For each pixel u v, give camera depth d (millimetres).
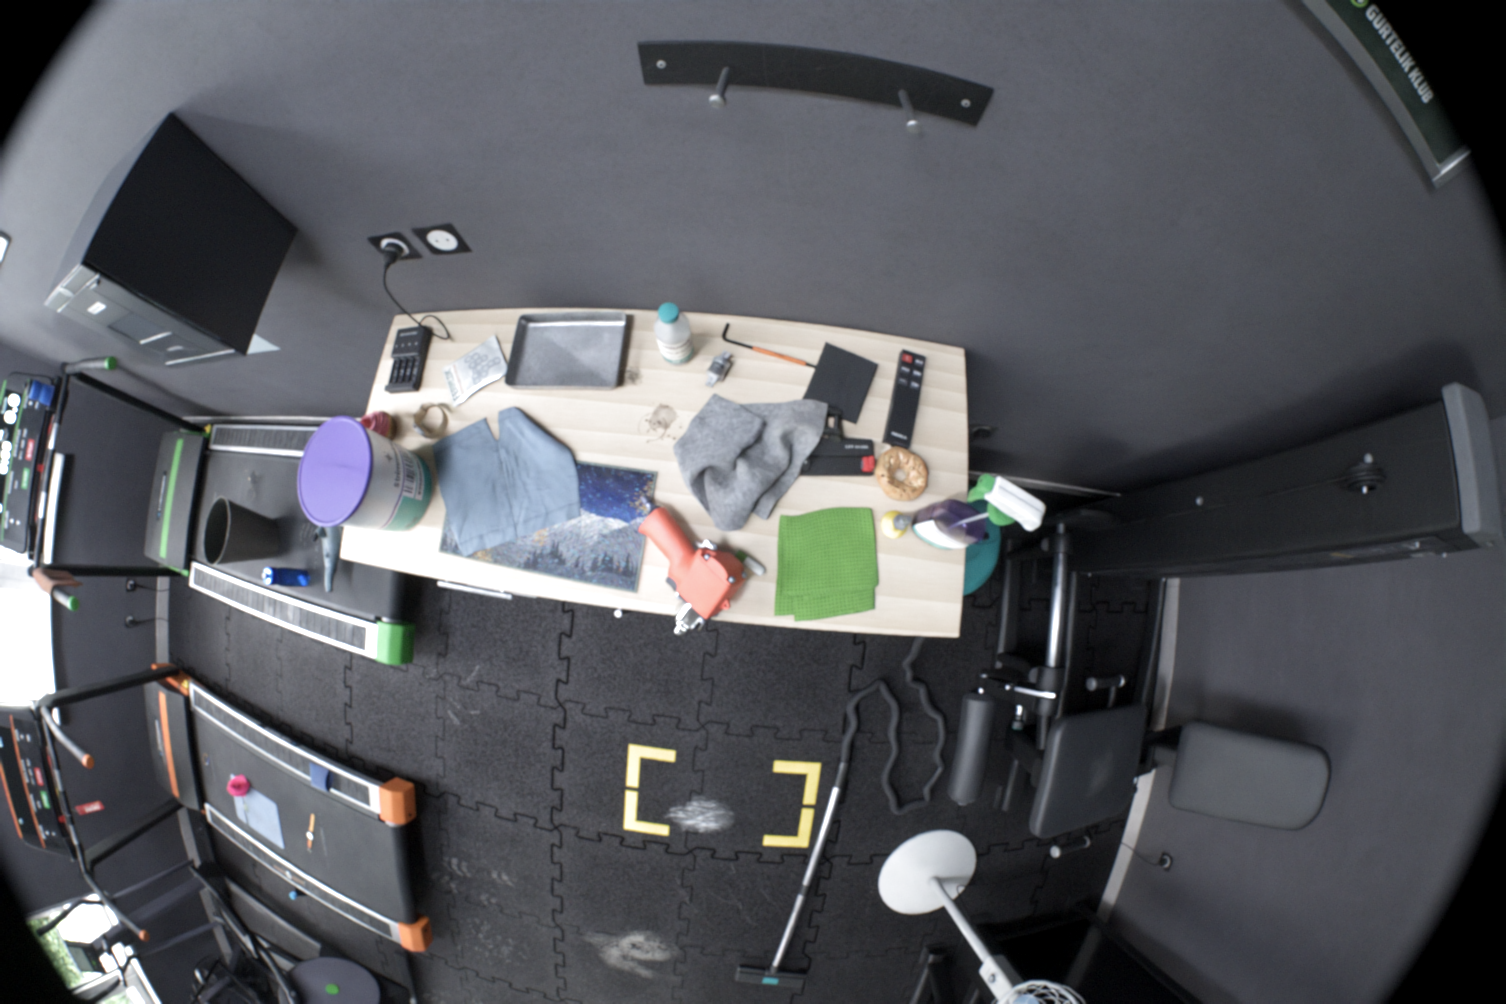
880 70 306
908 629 730
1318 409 558
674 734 1559
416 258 630
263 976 1208
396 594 1434
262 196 397
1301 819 503
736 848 1497
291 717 1532
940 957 1340
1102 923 1185
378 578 1425
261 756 1312
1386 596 516
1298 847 574
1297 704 802
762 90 354
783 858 1490
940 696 1573
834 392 767
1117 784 1058
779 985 1393
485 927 1418
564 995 1369
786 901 1461
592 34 288
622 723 1563
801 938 1433
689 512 756
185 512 1388
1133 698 1472
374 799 1297
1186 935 850
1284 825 548
